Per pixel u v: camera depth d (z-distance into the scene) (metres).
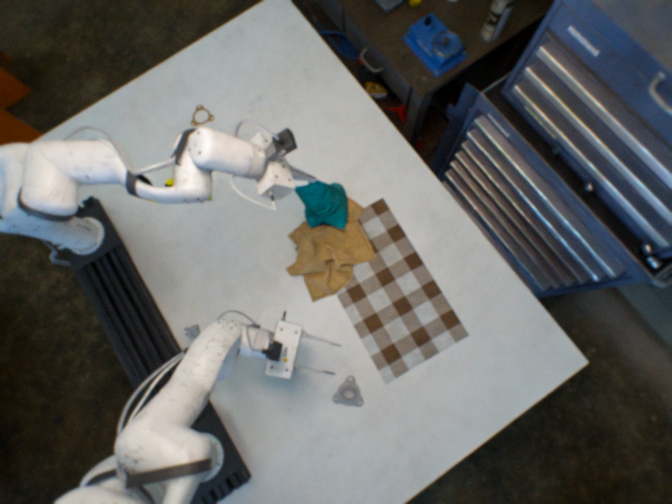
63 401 1.908
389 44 1.242
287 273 1.184
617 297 1.853
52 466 1.841
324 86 1.328
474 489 1.704
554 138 1.038
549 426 1.743
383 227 1.195
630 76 0.760
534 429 1.744
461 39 1.229
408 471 1.037
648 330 1.810
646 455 1.692
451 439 1.048
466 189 1.523
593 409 1.747
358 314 1.139
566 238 1.127
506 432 1.749
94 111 1.365
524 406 1.055
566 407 1.757
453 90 1.989
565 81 0.860
